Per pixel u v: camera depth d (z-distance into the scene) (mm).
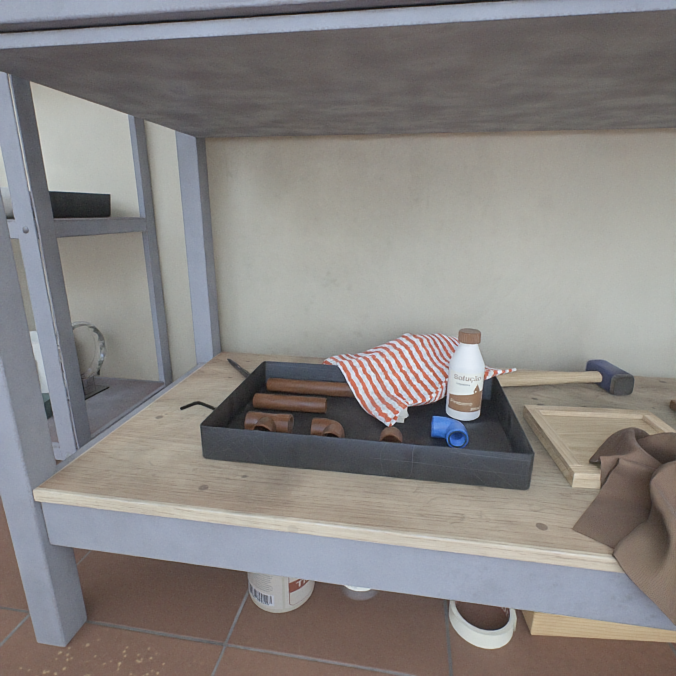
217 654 573
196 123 714
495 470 513
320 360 962
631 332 912
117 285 1074
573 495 509
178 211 997
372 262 958
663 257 863
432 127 736
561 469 554
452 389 674
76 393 788
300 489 517
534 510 483
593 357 938
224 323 1056
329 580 488
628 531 449
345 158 908
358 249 955
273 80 475
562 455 555
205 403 731
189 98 554
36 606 565
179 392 789
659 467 469
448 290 949
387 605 646
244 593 665
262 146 928
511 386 825
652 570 401
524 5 316
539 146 845
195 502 493
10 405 481
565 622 592
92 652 574
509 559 443
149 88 510
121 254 1050
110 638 593
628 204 848
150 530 511
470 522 464
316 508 484
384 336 1000
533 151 849
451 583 463
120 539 522
